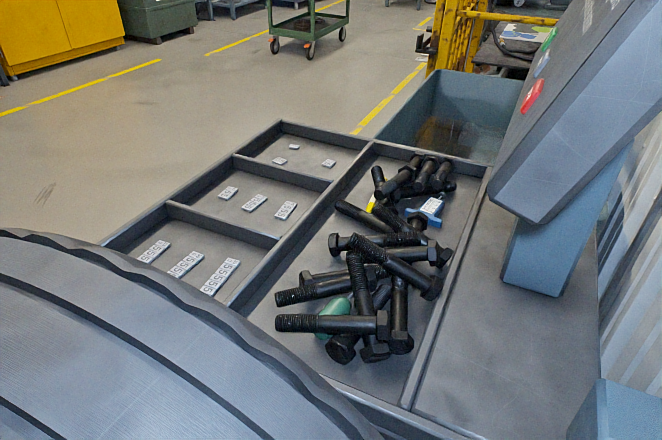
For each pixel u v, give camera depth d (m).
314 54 4.277
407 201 0.743
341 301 0.520
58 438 0.213
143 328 0.258
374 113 3.153
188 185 0.717
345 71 3.890
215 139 2.761
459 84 1.594
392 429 0.418
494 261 0.582
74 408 0.220
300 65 3.994
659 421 0.328
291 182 0.774
